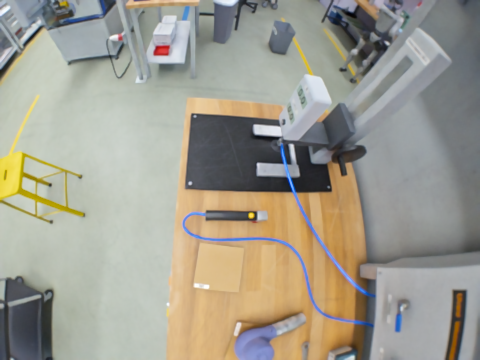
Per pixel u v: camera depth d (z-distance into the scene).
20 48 2.530
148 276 1.145
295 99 0.352
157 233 1.280
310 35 2.533
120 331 0.949
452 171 0.191
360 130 0.343
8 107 1.831
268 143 0.566
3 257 1.078
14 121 1.722
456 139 0.182
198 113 0.611
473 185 0.134
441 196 0.214
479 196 0.117
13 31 2.087
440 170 0.224
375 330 0.211
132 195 1.396
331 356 0.276
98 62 2.099
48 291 0.974
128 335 0.940
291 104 0.371
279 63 2.105
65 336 0.871
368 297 0.360
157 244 1.246
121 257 1.194
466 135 0.155
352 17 2.356
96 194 1.390
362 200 0.496
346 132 0.352
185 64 2.038
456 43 0.140
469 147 0.149
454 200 0.178
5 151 1.544
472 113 0.136
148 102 1.787
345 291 0.374
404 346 0.123
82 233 1.251
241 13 2.715
